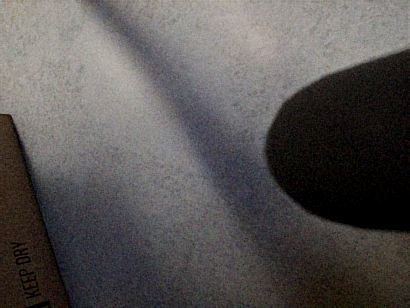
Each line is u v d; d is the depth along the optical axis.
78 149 0.478
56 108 0.507
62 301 0.454
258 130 0.355
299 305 0.322
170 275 0.391
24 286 0.429
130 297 0.415
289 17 0.350
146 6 0.441
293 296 0.325
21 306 0.414
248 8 0.372
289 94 0.343
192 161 0.390
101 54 0.472
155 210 0.409
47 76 0.523
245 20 0.373
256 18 0.367
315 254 0.319
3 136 0.525
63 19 0.516
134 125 0.435
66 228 0.477
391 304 0.287
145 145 0.424
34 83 0.536
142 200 0.419
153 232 0.407
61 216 0.483
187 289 0.380
